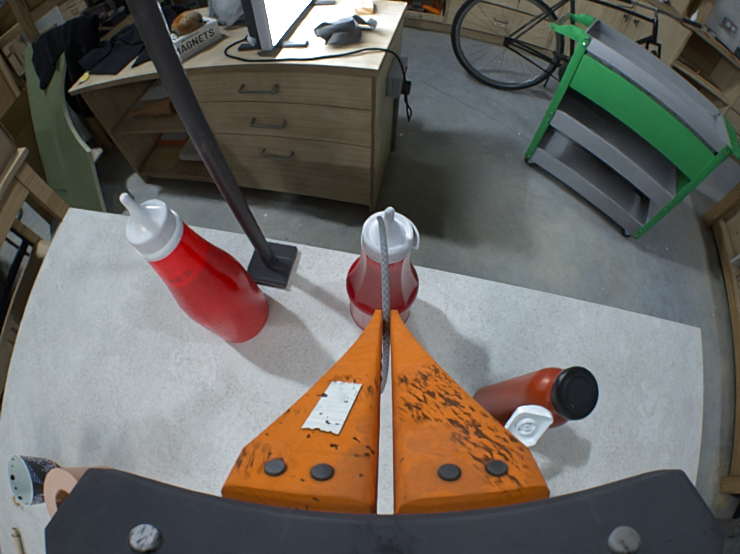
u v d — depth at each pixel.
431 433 0.069
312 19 0.834
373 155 1.055
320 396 0.087
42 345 0.394
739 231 1.201
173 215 0.230
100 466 0.318
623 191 1.398
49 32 0.671
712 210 1.367
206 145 0.231
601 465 0.350
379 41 0.767
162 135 1.434
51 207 0.586
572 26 0.816
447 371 0.405
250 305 0.360
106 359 0.395
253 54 0.750
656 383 0.390
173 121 1.096
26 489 0.248
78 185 1.202
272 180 1.258
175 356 0.404
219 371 0.399
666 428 0.361
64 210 0.636
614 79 0.848
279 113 0.921
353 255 0.464
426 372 0.101
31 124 0.992
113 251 0.464
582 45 0.833
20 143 0.961
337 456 0.062
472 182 1.457
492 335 0.423
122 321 0.419
